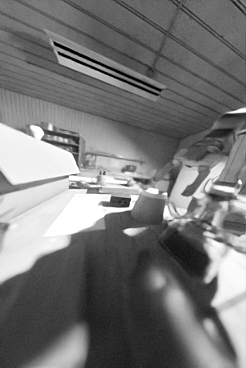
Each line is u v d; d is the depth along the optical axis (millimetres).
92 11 678
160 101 1415
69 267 88
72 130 2029
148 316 52
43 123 1663
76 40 849
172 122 1915
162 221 241
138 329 52
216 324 78
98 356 59
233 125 169
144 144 2502
